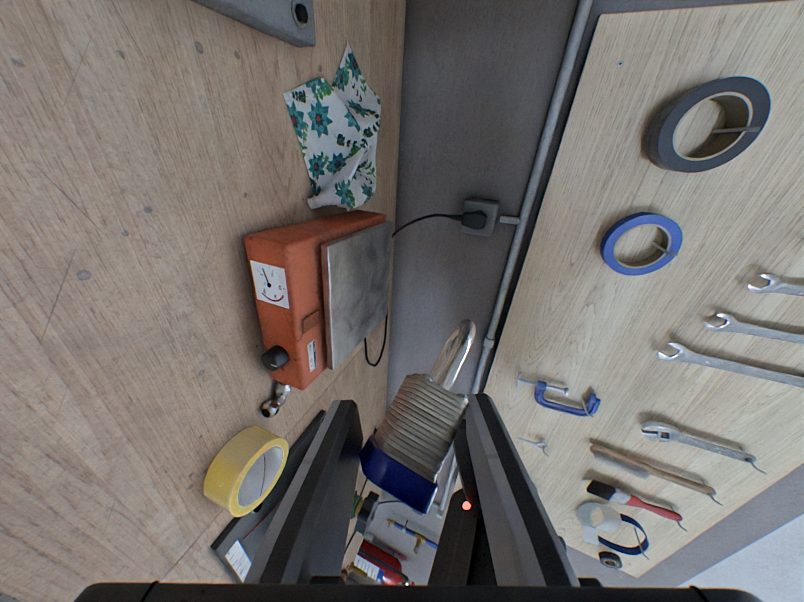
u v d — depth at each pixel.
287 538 0.055
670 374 0.616
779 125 0.404
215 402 0.352
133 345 0.254
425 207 0.700
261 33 0.291
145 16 0.208
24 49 0.164
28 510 0.216
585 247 0.570
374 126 0.453
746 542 0.772
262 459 0.446
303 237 0.326
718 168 0.447
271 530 0.056
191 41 0.238
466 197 0.651
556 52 0.485
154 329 0.266
